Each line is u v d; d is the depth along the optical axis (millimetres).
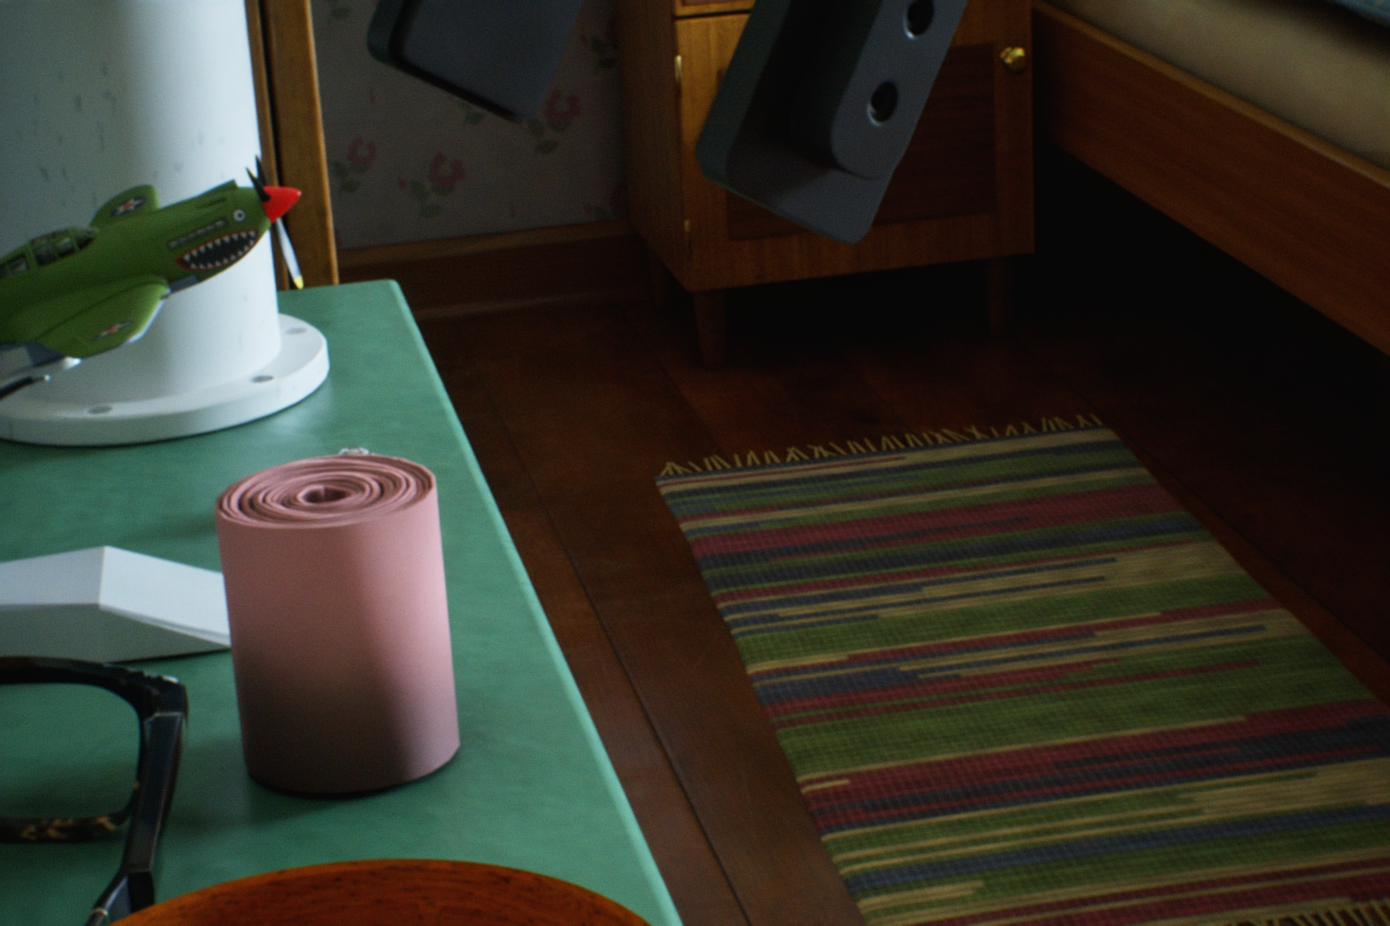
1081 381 3301
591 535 2907
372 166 3612
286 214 1105
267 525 626
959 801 2276
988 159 3367
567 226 3691
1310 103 2723
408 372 957
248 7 1072
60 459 889
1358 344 3377
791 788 2323
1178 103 2984
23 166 887
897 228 3372
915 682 2501
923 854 2191
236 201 715
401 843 623
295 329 980
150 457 886
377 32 396
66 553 761
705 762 2379
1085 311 3570
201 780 659
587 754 661
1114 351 3404
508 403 3342
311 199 1103
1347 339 3398
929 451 3089
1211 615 2608
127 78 876
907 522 2882
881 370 3384
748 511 2937
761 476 3038
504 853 616
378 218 3635
